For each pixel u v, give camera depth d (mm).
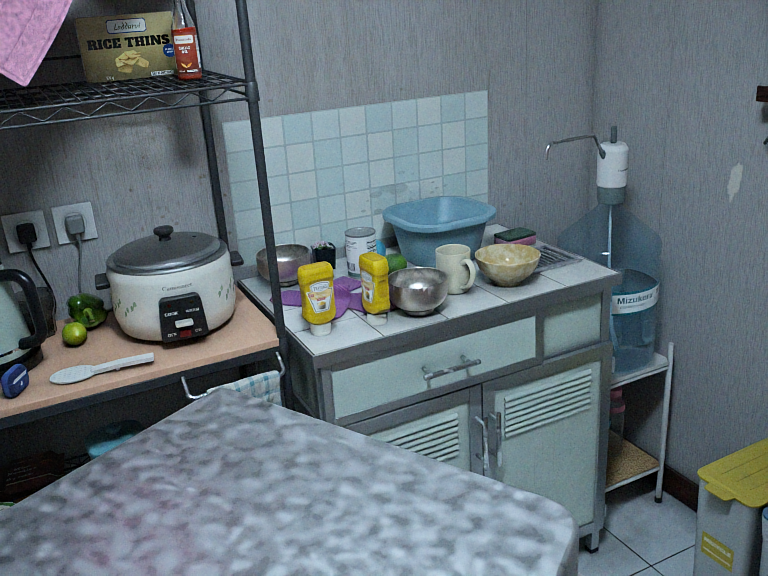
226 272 1609
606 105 2221
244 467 888
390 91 1965
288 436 944
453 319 1615
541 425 1848
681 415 2222
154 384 1482
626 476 2198
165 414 1955
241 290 1890
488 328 1675
